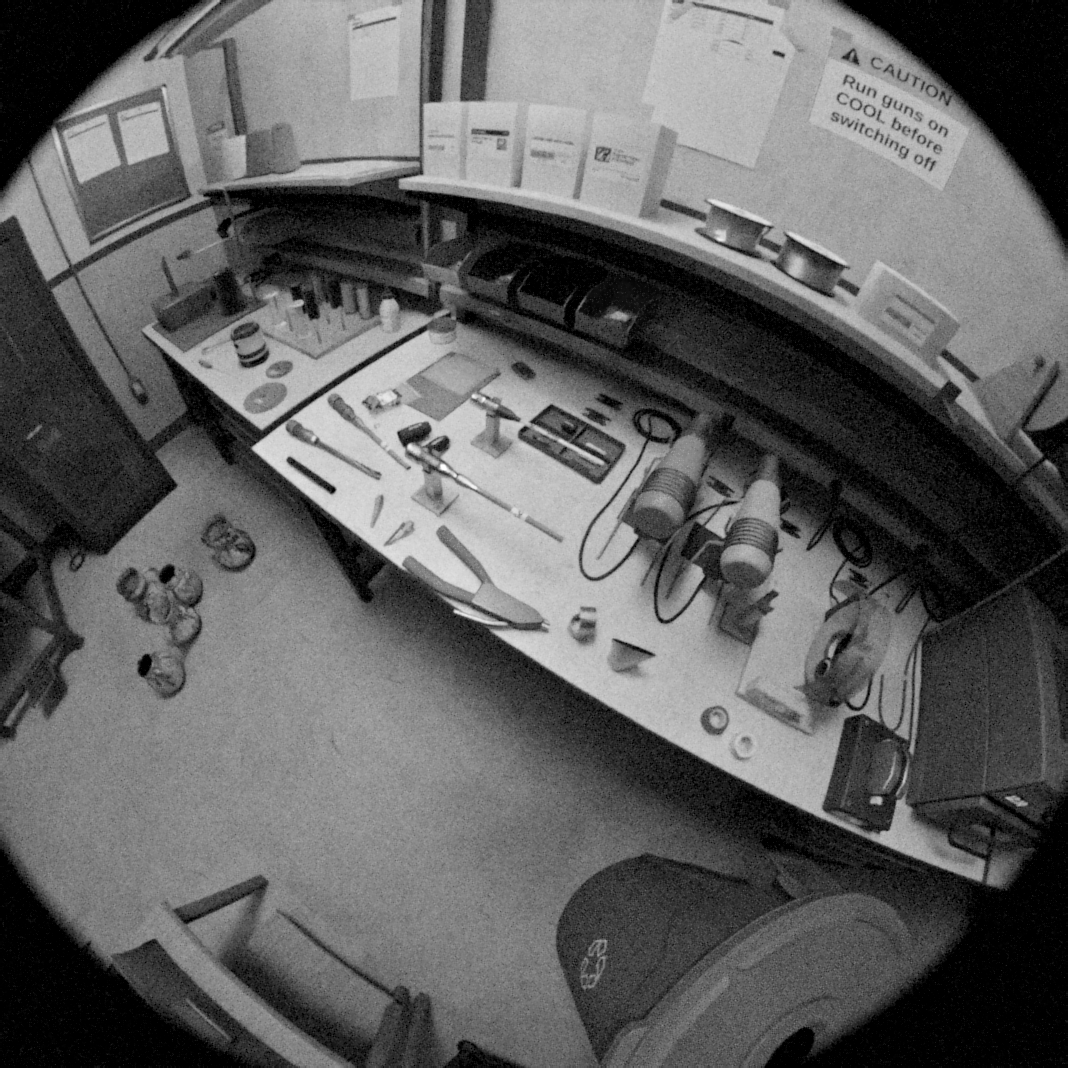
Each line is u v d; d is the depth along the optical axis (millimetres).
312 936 762
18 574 1121
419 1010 600
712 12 268
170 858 788
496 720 1300
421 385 897
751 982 294
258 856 893
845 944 302
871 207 387
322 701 1260
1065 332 189
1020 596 371
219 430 1968
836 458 713
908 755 392
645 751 1266
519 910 917
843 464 707
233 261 1596
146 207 1029
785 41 252
